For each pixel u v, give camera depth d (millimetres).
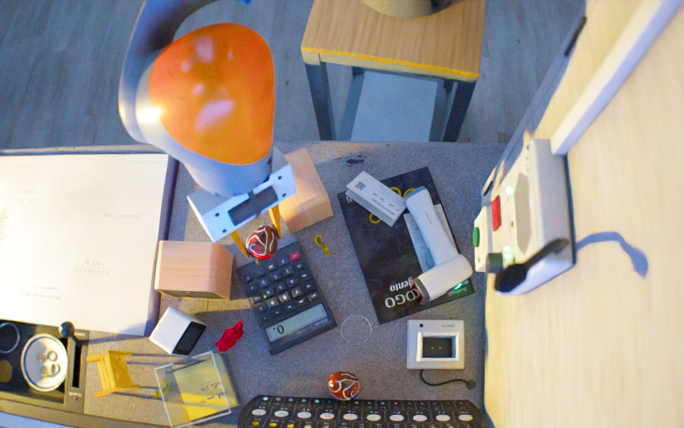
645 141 317
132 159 969
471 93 1144
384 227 900
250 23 2248
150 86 482
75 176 968
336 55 1118
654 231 306
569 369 447
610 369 360
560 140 452
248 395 839
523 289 570
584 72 421
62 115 2179
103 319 882
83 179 965
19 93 2240
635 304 329
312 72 1202
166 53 487
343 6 1134
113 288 898
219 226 672
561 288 484
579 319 432
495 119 2043
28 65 2285
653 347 297
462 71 1070
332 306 874
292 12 2251
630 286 338
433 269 830
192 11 538
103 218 938
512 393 636
